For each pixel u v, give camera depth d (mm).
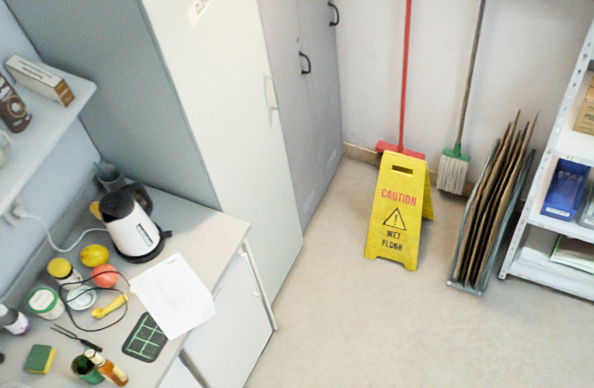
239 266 2424
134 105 1944
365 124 3261
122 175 2257
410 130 3171
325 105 2974
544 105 2731
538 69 2590
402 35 2702
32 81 1819
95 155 2289
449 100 2907
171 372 2170
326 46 2747
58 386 2047
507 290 3201
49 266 2084
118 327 2124
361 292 3203
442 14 2543
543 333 3108
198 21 1784
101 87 1932
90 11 1662
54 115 1844
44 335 2115
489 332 3112
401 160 2758
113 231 2081
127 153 2216
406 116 3099
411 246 3118
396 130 3210
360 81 3019
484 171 2786
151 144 2101
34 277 2178
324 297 3193
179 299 2164
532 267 3135
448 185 3259
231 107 2110
